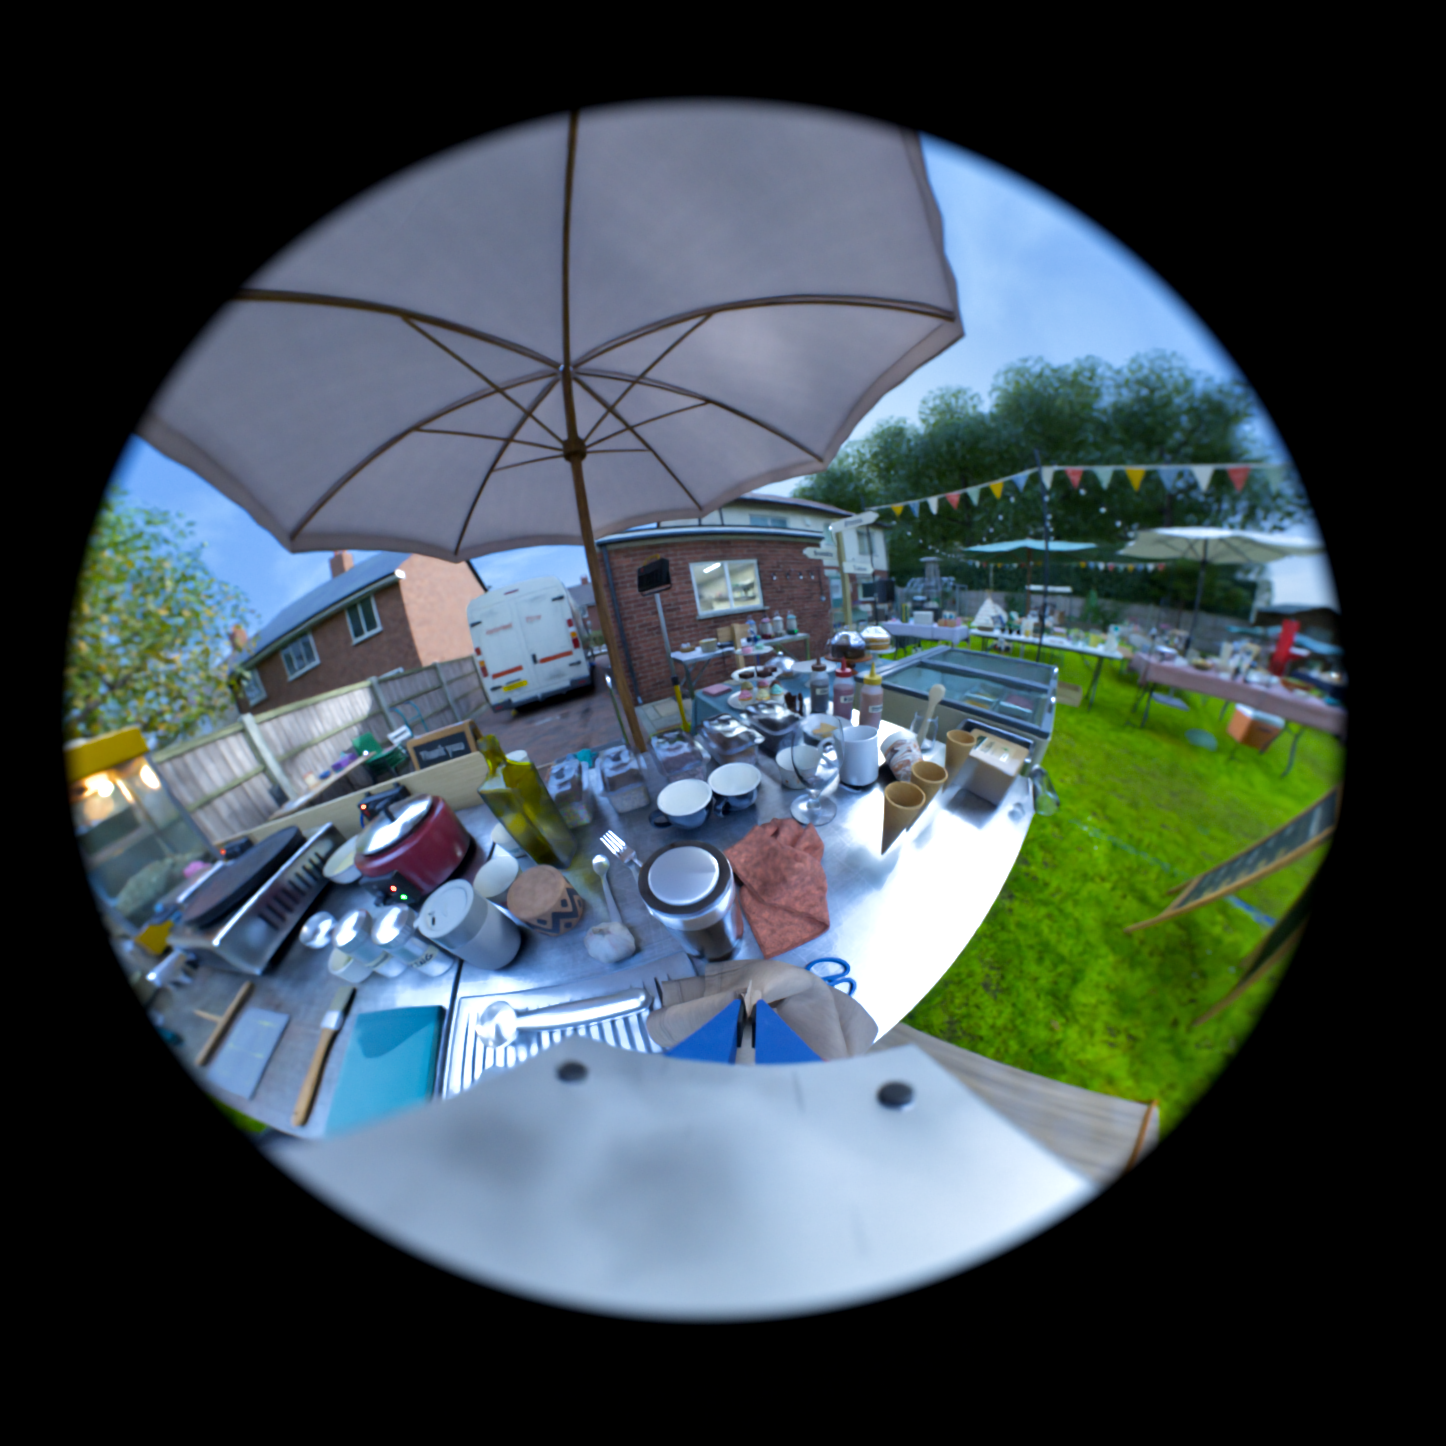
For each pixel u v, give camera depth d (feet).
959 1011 0.934
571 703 15.355
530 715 14.618
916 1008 1.157
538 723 12.721
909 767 1.214
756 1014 0.230
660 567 4.218
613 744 7.614
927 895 0.687
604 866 1.160
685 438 3.109
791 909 0.813
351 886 0.731
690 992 0.505
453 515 2.807
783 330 0.950
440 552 3.245
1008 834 0.734
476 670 18.767
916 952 0.510
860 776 1.352
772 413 2.370
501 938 0.629
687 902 0.462
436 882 0.897
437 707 12.261
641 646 11.606
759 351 1.282
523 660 13.344
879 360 0.979
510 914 0.857
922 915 0.624
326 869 0.641
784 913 0.813
